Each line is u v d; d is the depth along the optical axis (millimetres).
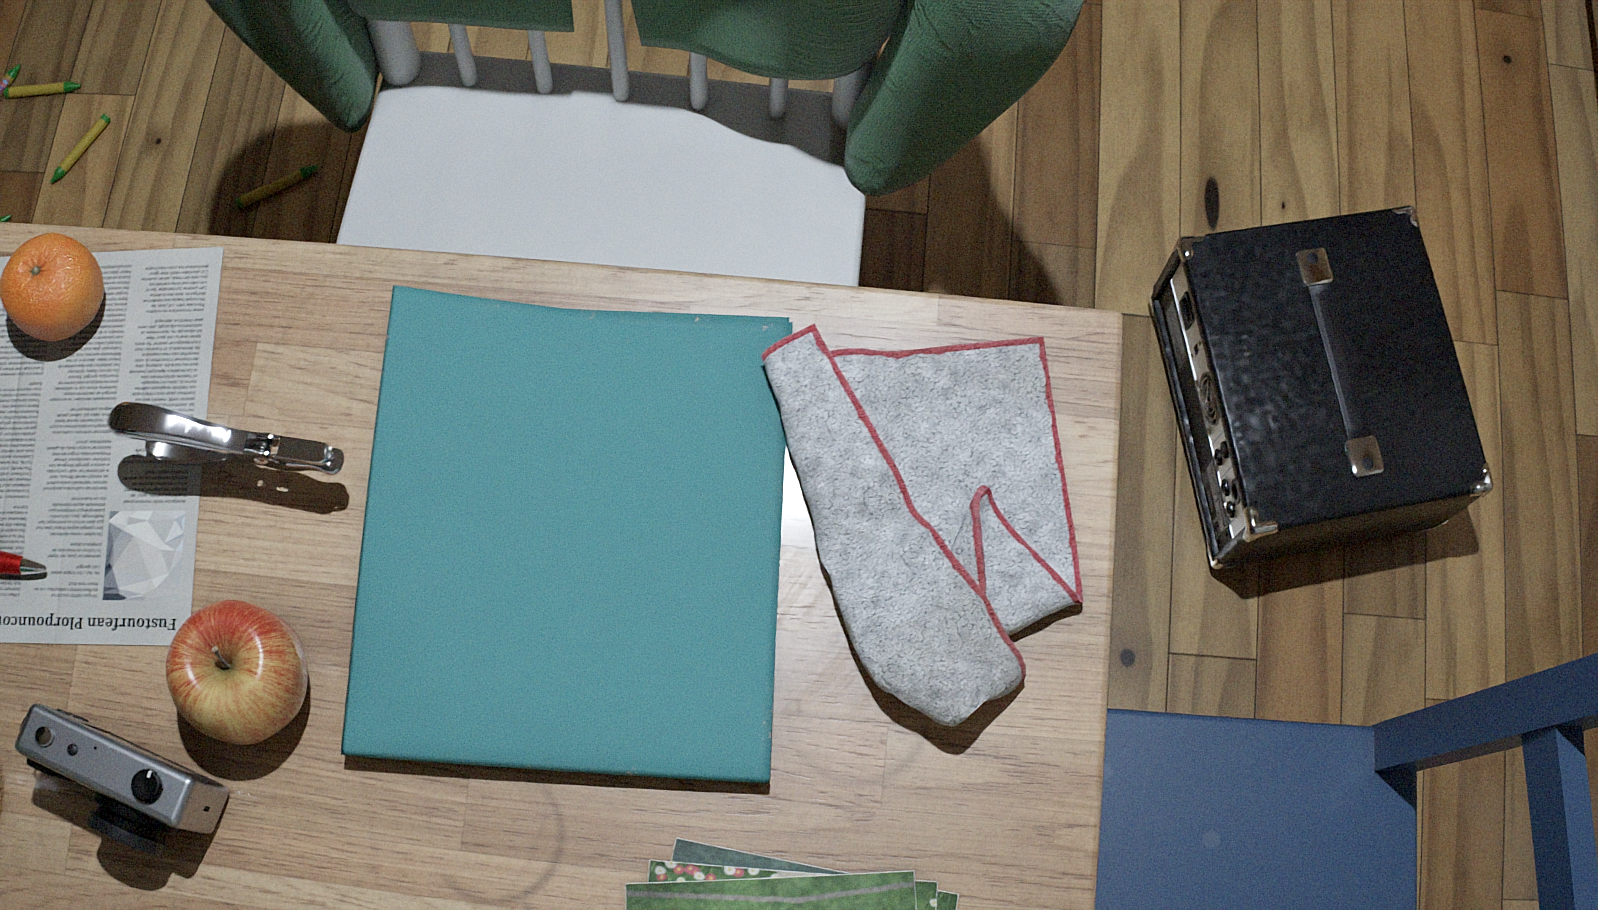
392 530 889
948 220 1768
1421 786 1599
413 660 868
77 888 849
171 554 902
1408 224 1586
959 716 845
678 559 902
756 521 910
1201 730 1163
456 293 948
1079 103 1810
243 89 1811
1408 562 1665
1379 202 1781
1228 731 1163
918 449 919
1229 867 1135
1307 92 1819
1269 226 1585
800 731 879
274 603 896
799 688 885
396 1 1183
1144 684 1629
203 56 1824
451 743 856
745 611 894
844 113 1272
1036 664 890
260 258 954
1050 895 855
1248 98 1815
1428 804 1594
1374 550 1668
